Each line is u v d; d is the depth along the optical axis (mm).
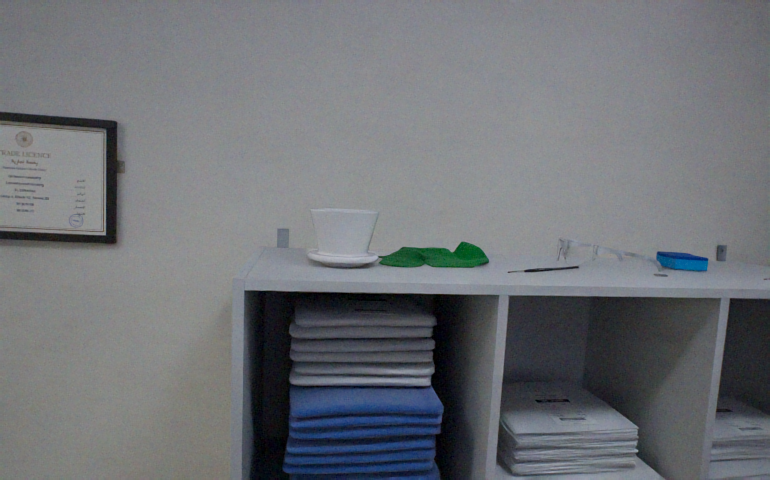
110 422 1044
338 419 746
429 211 1106
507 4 1085
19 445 1019
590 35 1123
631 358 1024
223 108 1014
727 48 1181
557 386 1079
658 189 1191
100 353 1026
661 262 1058
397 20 1051
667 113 1174
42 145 960
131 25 970
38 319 1000
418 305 910
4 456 1017
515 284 746
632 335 1024
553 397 1012
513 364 1167
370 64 1052
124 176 997
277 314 1066
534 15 1097
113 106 980
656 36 1149
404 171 1088
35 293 994
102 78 972
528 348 1168
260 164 1038
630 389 1024
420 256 931
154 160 1003
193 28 989
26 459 1024
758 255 1256
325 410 739
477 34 1081
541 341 1172
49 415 1022
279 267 793
